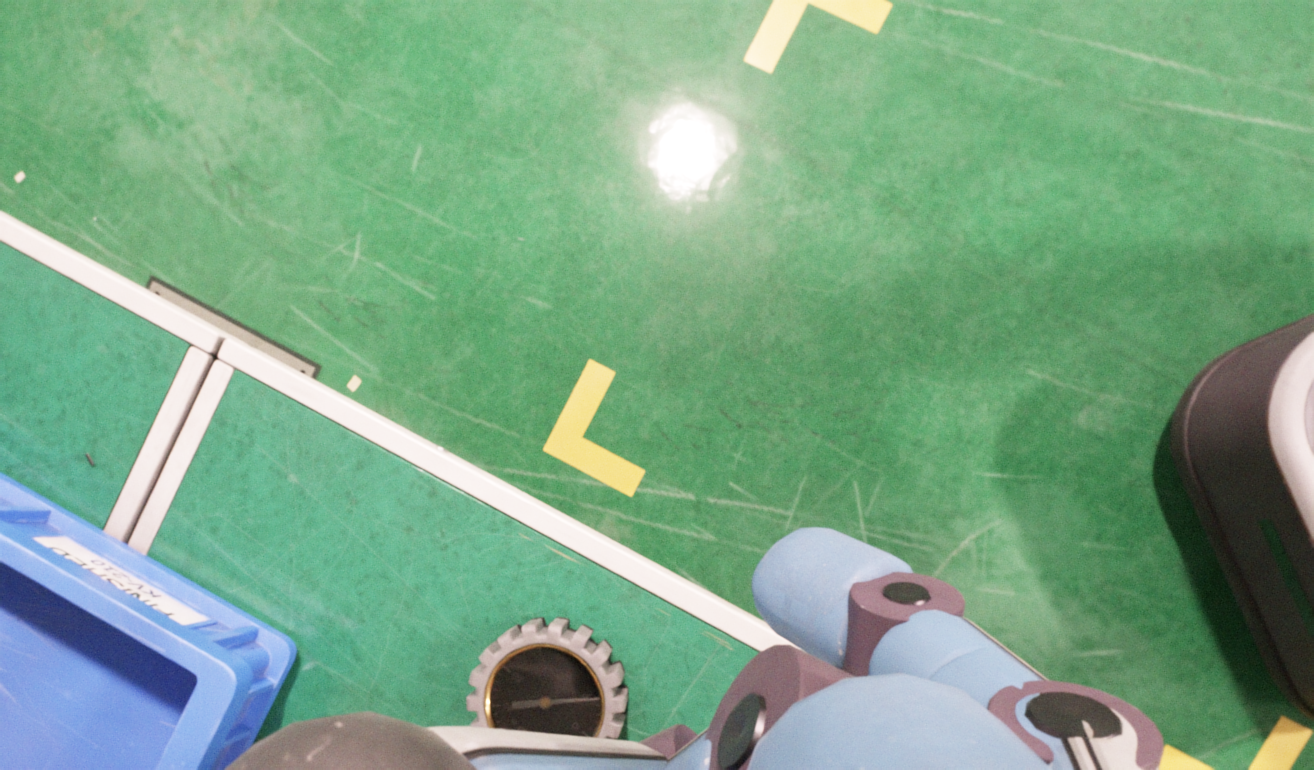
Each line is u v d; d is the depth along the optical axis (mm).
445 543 424
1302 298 1092
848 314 1163
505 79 1211
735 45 1170
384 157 1237
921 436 1157
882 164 1151
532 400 1222
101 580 380
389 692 430
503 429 1229
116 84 1286
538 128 1208
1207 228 1104
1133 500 1126
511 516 420
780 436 1180
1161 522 1123
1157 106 1106
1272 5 1085
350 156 1244
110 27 1284
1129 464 1125
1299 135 1086
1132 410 1122
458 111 1222
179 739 365
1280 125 1089
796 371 1174
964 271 1143
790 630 144
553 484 1222
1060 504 1137
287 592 435
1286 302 1095
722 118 1176
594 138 1199
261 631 424
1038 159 1126
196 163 1274
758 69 1167
